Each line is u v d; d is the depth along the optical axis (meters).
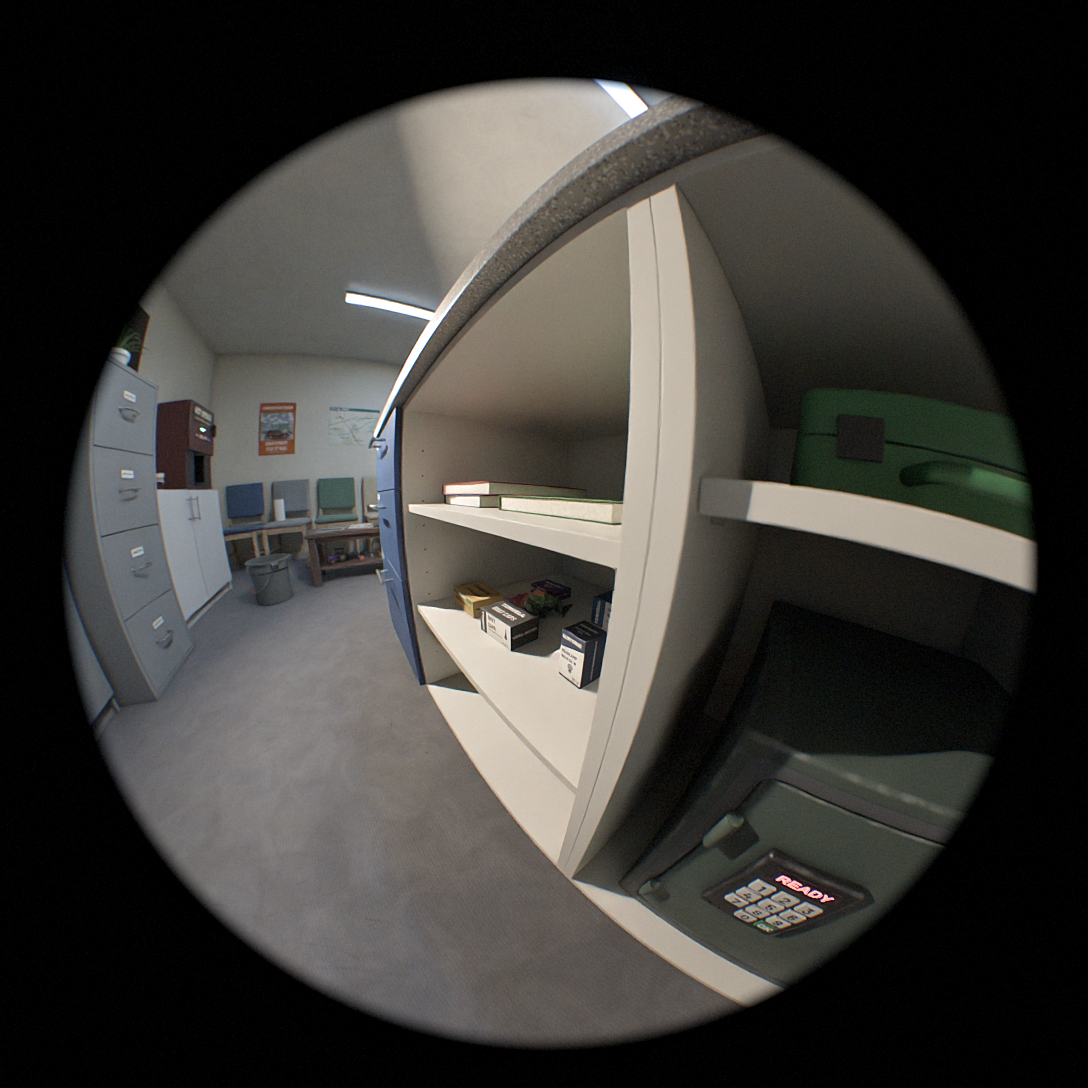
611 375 0.349
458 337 0.259
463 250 0.970
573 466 0.886
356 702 0.693
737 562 0.278
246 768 0.331
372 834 0.328
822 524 0.073
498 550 0.790
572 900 0.262
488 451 0.685
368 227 0.617
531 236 0.119
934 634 0.198
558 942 0.185
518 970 0.133
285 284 0.762
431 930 0.179
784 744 0.109
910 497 0.076
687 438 0.100
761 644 0.308
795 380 0.227
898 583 0.264
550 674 0.416
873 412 0.083
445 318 0.226
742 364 0.161
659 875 0.187
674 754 0.459
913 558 0.237
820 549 0.389
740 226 0.067
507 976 0.122
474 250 0.982
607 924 0.213
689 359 0.090
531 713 0.329
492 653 0.465
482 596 0.618
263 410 1.610
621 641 0.146
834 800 0.074
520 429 0.730
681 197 0.059
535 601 0.646
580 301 0.187
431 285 1.258
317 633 1.030
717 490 0.105
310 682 0.718
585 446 0.831
